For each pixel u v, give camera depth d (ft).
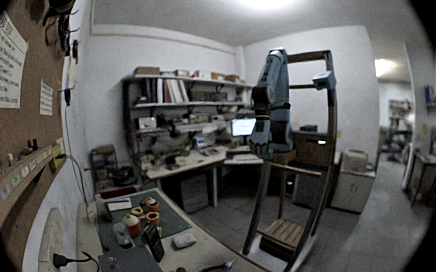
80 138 3.811
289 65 7.600
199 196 6.553
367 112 4.543
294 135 2.737
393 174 5.195
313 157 2.384
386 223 2.327
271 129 2.590
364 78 4.371
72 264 0.664
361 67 4.363
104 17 4.320
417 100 2.233
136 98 6.030
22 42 0.304
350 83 5.064
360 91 4.697
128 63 6.004
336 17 3.990
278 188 8.181
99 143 5.555
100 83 5.336
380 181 5.371
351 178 4.412
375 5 1.638
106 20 4.602
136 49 6.118
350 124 5.378
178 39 7.335
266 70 2.037
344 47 4.815
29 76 0.572
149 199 2.147
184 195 6.068
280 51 2.370
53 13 0.560
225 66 9.601
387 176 5.424
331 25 4.826
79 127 3.803
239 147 8.321
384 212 2.964
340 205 4.713
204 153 7.316
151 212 1.923
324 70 6.060
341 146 5.850
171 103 6.378
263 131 1.854
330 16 4.124
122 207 2.105
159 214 2.084
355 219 3.754
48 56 0.913
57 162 1.191
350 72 4.932
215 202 6.879
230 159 7.198
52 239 0.503
